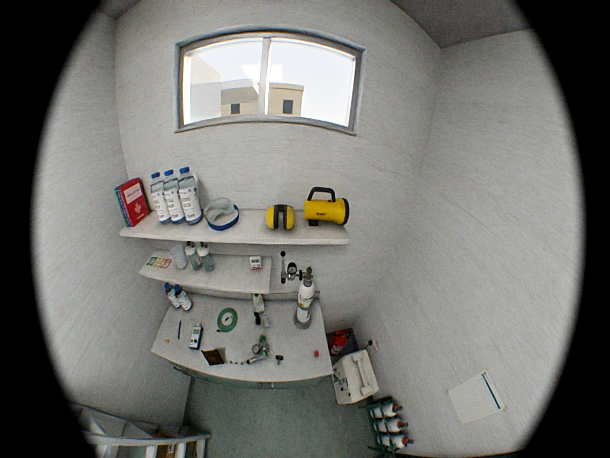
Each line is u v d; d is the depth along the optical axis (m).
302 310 0.824
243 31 0.313
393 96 0.498
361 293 1.247
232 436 0.600
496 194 0.241
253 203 0.677
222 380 0.735
